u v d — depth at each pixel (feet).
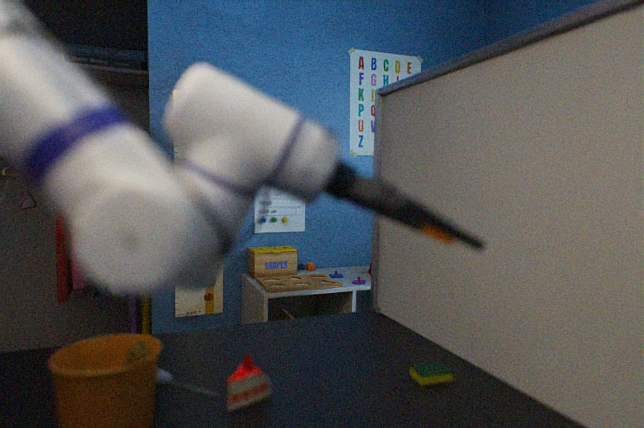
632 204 2.457
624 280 2.503
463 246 3.729
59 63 1.236
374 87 7.034
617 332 2.545
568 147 2.812
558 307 2.894
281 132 1.627
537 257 3.039
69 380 2.346
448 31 7.497
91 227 1.131
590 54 2.674
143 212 1.127
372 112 7.051
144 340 2.868
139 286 1.140
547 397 2.987
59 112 1.163
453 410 2.898
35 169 1.167
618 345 2.542
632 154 2.455
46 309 7.709
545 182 2.972
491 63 3.413
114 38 7.820
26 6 7.312
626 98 2.482
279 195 6.543
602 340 2.627
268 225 6.510
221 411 2.842
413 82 4.338
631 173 2.460
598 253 2.639
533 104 3.055
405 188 4.534
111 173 1.157
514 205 3.217
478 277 3.569
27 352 3.783
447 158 3.909
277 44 6.392
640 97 2.415
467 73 3.661
